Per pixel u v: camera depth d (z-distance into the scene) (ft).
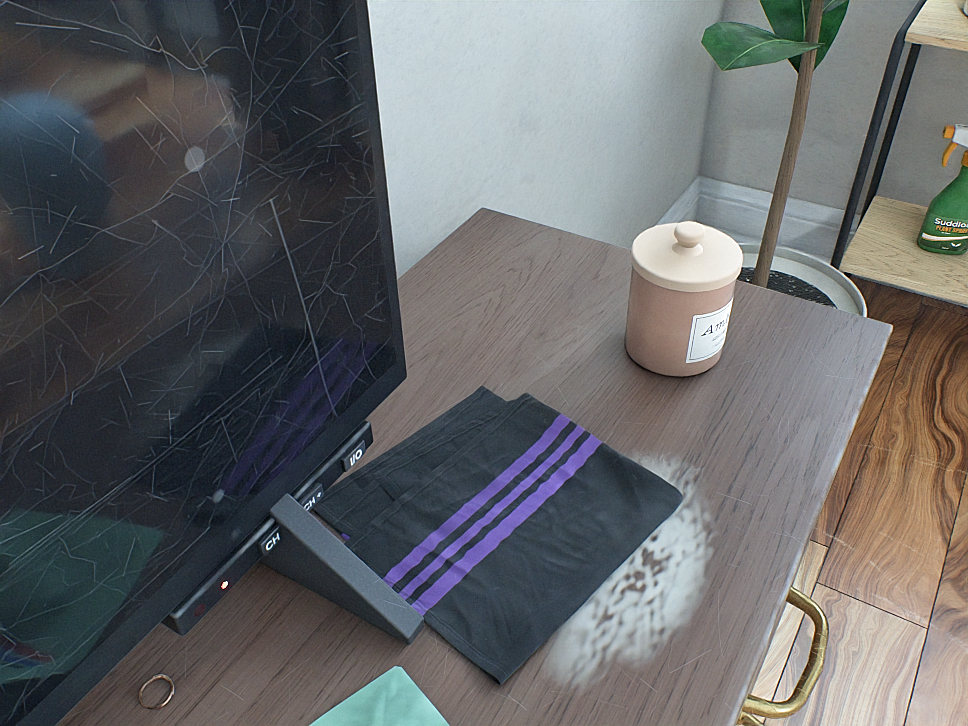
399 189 2.988
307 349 1.645
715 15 5.383
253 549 1.688
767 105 5.683
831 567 4.110
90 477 1.282
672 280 2.115
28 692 1.314
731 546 1.888
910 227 5.184
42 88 1.022
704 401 2.246
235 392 1.504
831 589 4.016
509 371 2.358
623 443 2.137
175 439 1.412
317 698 1.642
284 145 1.410
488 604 1.775
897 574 4.069
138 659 1.716
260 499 1.676
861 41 5.164
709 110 5.915
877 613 3.912
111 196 1.154
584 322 2.518
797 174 5.842
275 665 1.698
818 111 5.531
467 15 3.002
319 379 1.712
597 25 3.942
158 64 1.151
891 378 5.128
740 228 6.250
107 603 1.400
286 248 1.497
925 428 4.802
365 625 1.761
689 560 1.861
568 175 4.212
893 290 5.804
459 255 2.809
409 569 1.851
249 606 1.803
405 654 1.708
